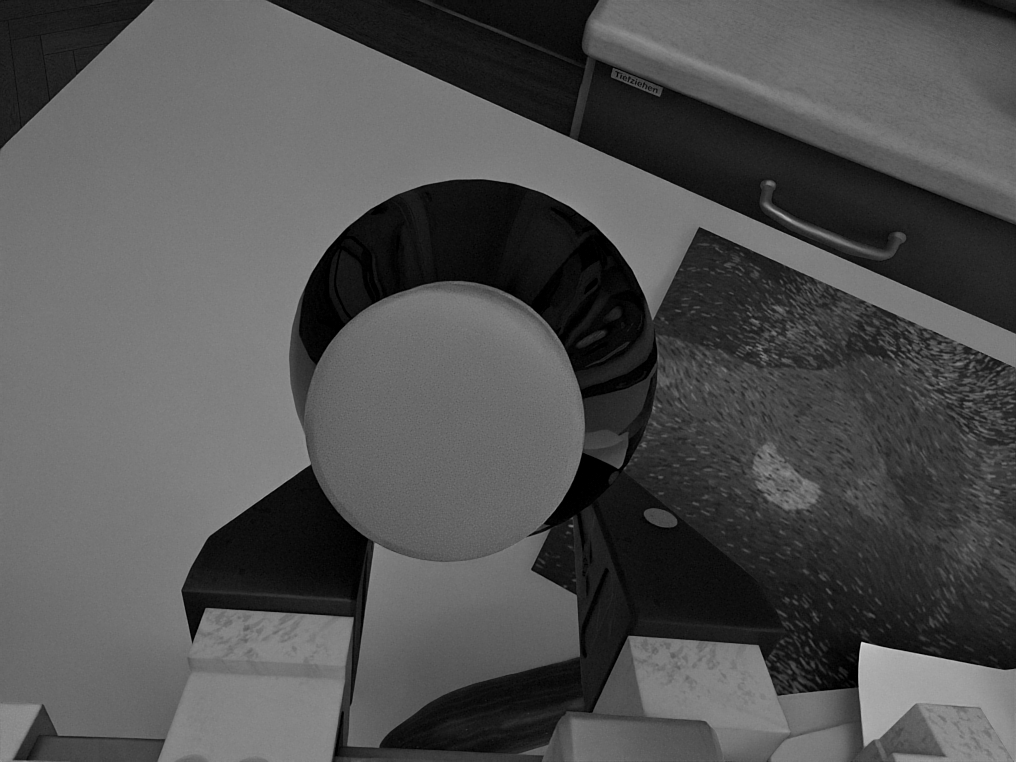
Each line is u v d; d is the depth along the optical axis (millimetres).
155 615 391
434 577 405
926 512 430
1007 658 400
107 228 485
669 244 500
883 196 602
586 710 127
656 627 108
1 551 401
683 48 558
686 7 575
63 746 102
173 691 377
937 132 535
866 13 580
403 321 66
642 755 89
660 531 131
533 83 1704
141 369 446
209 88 536
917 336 477
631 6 573
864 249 621
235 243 485
